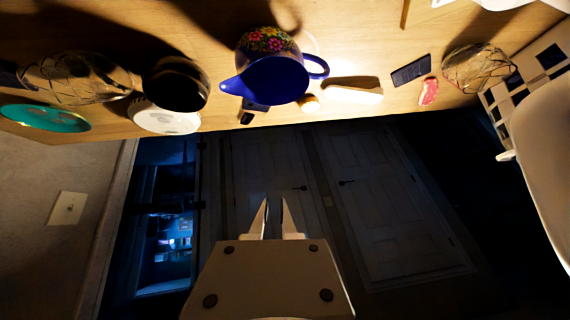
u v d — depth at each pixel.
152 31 0.244
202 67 0.309
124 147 0.682
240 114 0.453
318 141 2.000
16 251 0.374
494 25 0.311
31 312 0.378
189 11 0.229
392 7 0.259
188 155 2.508
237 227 1.536
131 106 0.345
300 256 0.109
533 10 0.295
